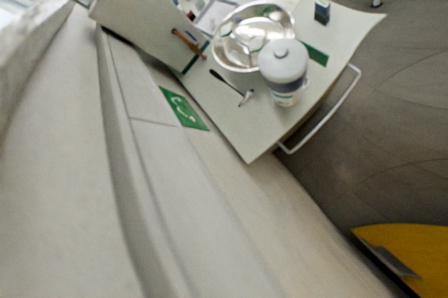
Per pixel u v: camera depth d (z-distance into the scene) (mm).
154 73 637
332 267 261
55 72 227
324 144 818
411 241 436
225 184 300
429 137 504
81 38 409
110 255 93
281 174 738
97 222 111
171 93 557
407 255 419
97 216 116
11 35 82
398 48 608
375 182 545
